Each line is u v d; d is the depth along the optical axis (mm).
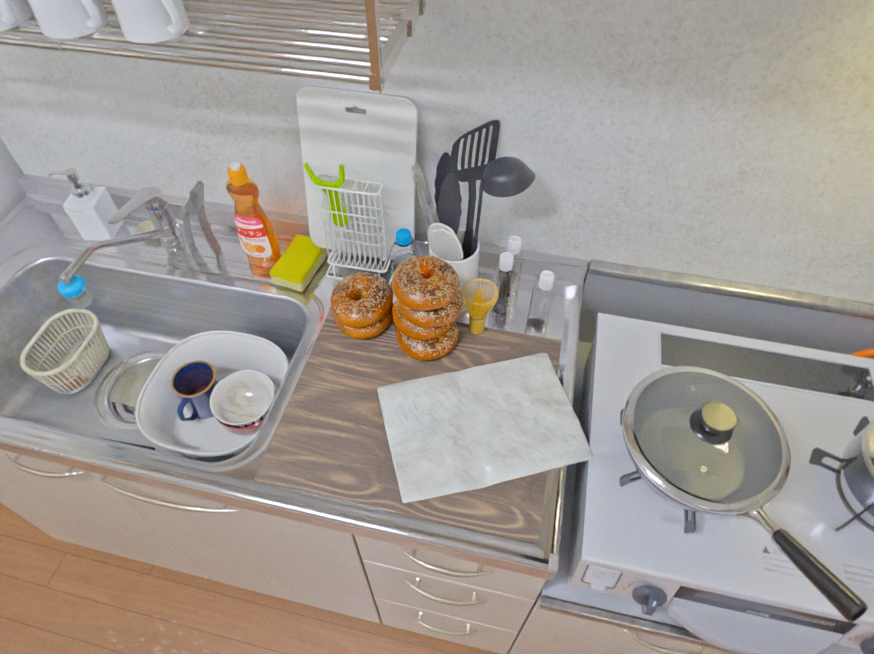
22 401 1148
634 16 740
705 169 881
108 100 1038
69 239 1176
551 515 814
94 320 1163
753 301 1036
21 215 1223
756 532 799
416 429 900
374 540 889
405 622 1303
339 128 949
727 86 780
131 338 1250
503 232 1069
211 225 1194
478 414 916
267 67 665
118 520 1177
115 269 1133
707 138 843
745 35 727
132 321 1246
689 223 962
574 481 1034
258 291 1090
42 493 1151
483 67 837
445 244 946
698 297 1059
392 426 899
